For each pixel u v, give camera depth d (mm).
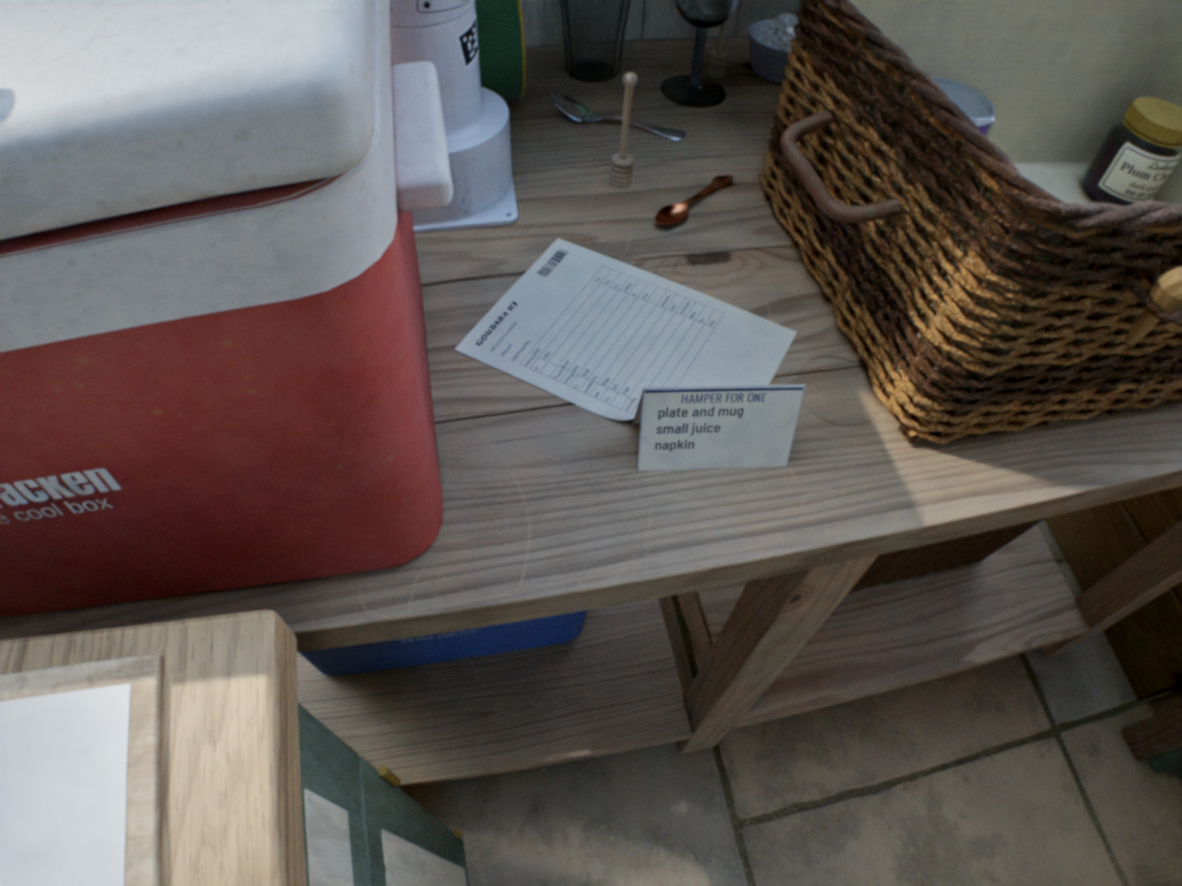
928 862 1000
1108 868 978
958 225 385
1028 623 1072
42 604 401
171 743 263
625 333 548
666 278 584
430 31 493
